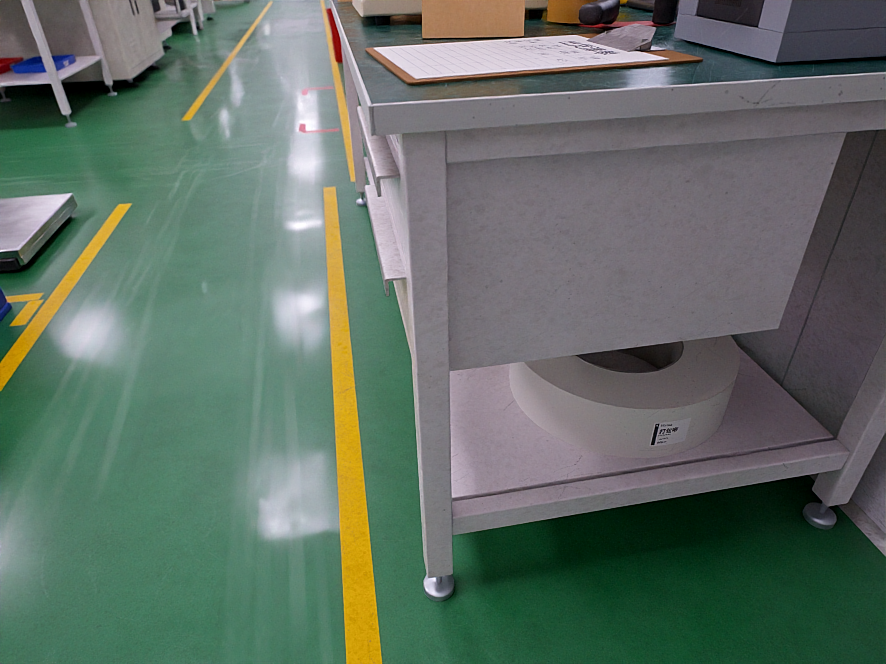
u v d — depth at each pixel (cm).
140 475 115.3
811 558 97.0
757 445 93.9
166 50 599.9
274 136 319.6
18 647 87.2
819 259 105.6
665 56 63.1
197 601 92.8
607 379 92.8
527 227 64.9
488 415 101.1
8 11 390.8
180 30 745.1
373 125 48.9
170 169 275.2
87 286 180.7
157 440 123.4
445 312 63.8
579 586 93.6
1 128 345.9
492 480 88.9
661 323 75.9
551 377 93.6
